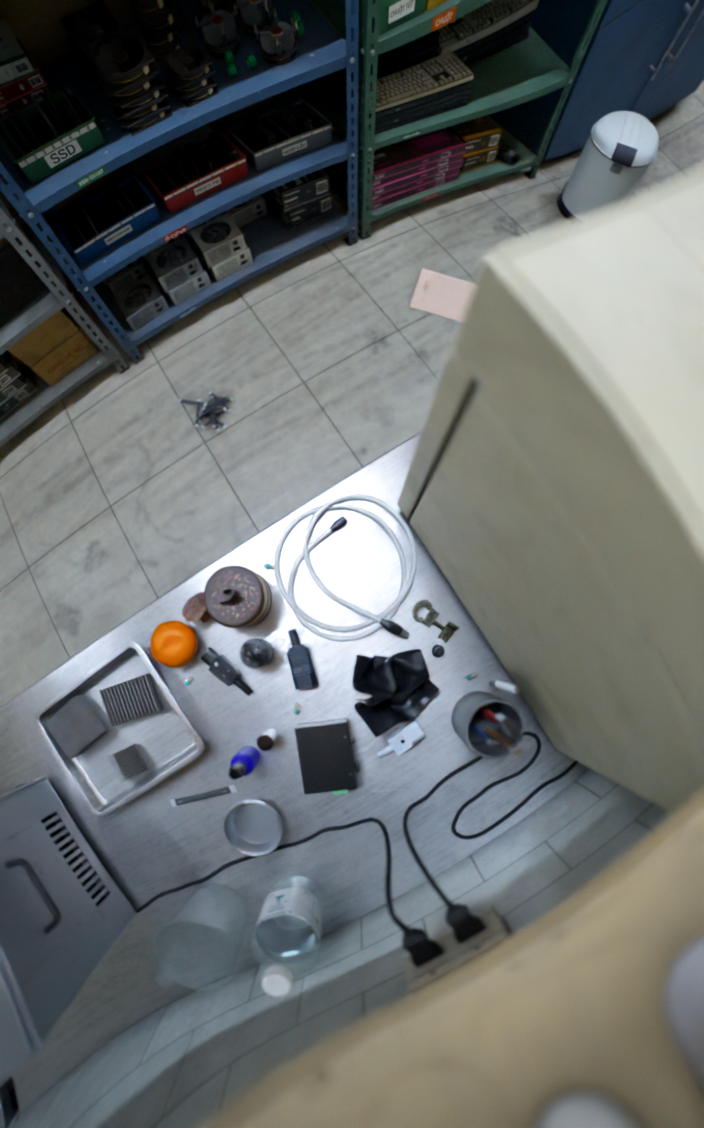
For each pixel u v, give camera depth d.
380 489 0.782
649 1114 0.180
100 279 1.281
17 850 0.535
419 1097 0.180
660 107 1.868
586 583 0.336
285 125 1.297
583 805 0.626
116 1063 0.583
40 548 1.647
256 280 1.800
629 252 0.226
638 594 0.277
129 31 0.851
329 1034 0.436
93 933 0.553
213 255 1.540
